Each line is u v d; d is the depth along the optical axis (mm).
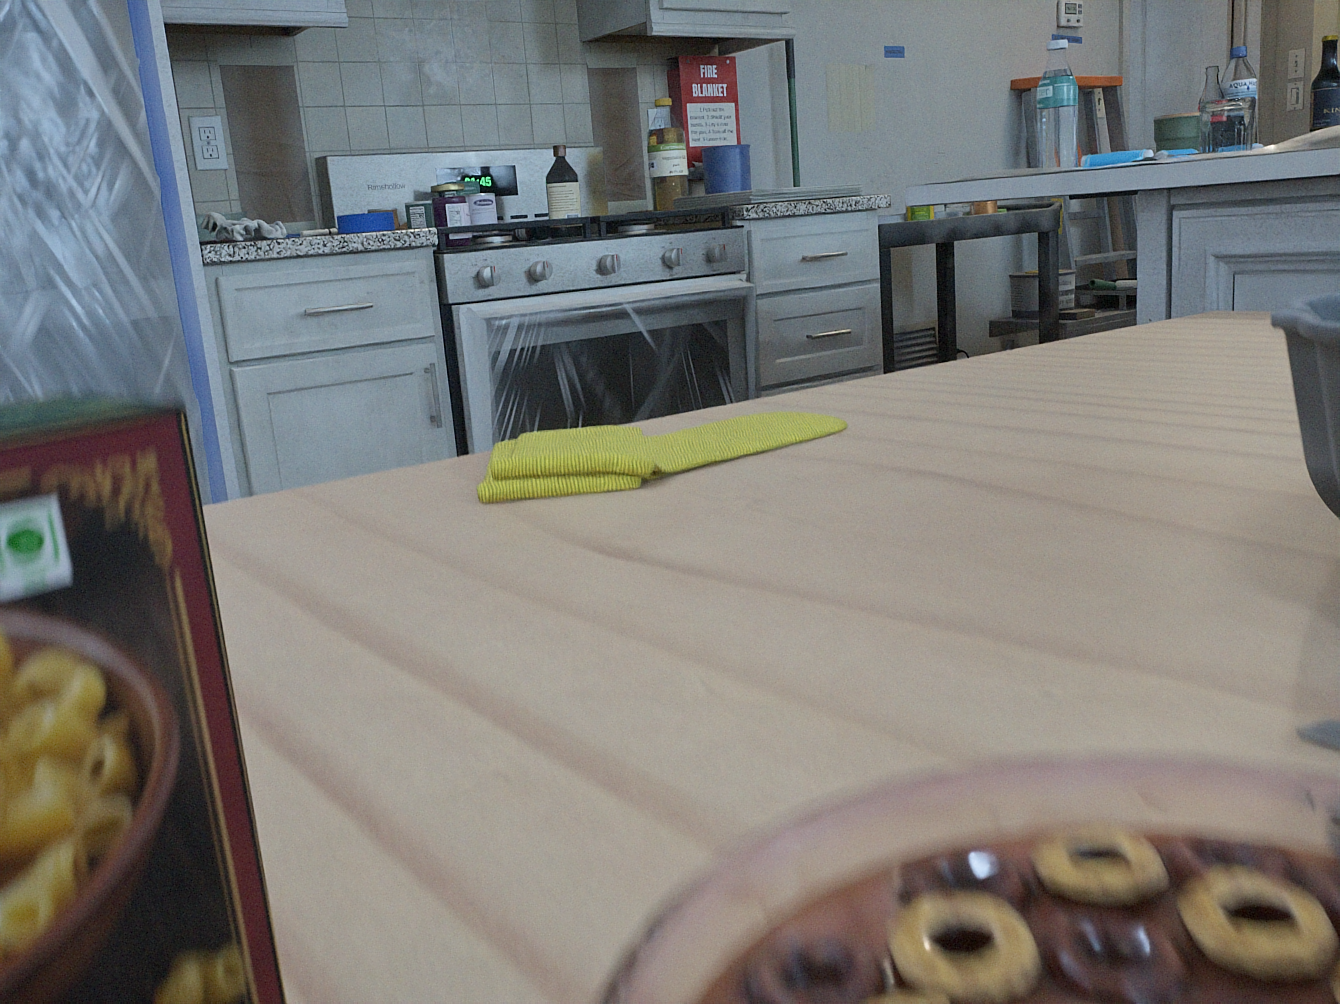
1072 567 484
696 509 631
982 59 4069
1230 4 5069
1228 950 131
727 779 325
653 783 327
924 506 600
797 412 871
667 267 2659
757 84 3534
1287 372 914
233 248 2119
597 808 315
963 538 538
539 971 247
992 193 1841
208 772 166
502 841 302
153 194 2007
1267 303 1579
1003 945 133
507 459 688
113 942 158
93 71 1898
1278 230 1539
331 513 692
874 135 3831
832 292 2966
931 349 4095
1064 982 132
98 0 1901
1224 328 1211
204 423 2125
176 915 164
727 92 3390
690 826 302
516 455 791
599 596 496
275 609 514
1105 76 4225
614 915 265
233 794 169
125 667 156
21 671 146
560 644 442
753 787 320
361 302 2276
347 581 548
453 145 3003
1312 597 428
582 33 3156
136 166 1969
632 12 2962
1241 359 997
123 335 1954
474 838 304
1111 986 129
